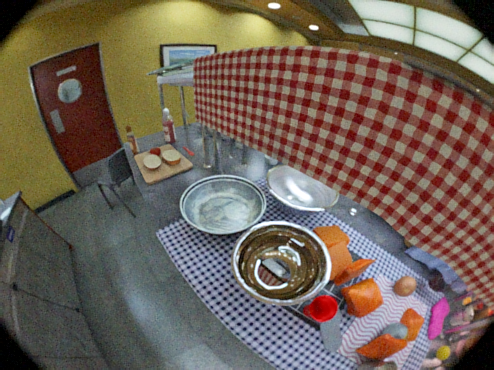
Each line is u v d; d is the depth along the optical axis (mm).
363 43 2223
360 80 147
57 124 1106
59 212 1348
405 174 157
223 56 291
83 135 1469
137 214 1542
